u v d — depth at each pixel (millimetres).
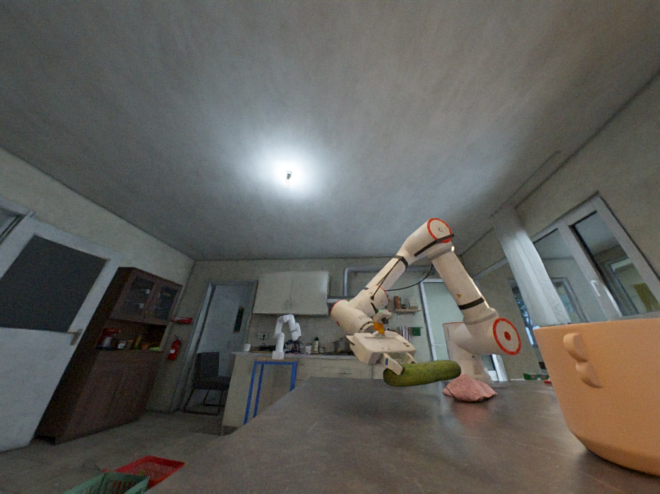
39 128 1541
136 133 1593
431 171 1883
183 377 3085
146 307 2757
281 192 2204
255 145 1685
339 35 1058
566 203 1723
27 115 1443
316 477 196
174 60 1163
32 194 1890
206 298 3664
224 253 3730
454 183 2010
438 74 1199
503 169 1826
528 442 264
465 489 177
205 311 3643
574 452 230
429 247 772
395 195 2199
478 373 696
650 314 1197
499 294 3175
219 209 2507
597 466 198
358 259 3722
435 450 251
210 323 3699
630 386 193
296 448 253
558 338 256
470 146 1631
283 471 204
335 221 2688
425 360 2858
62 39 1057
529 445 255
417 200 2262
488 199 2206
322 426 328
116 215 2656
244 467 208
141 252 2985
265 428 313
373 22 1007
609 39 987
